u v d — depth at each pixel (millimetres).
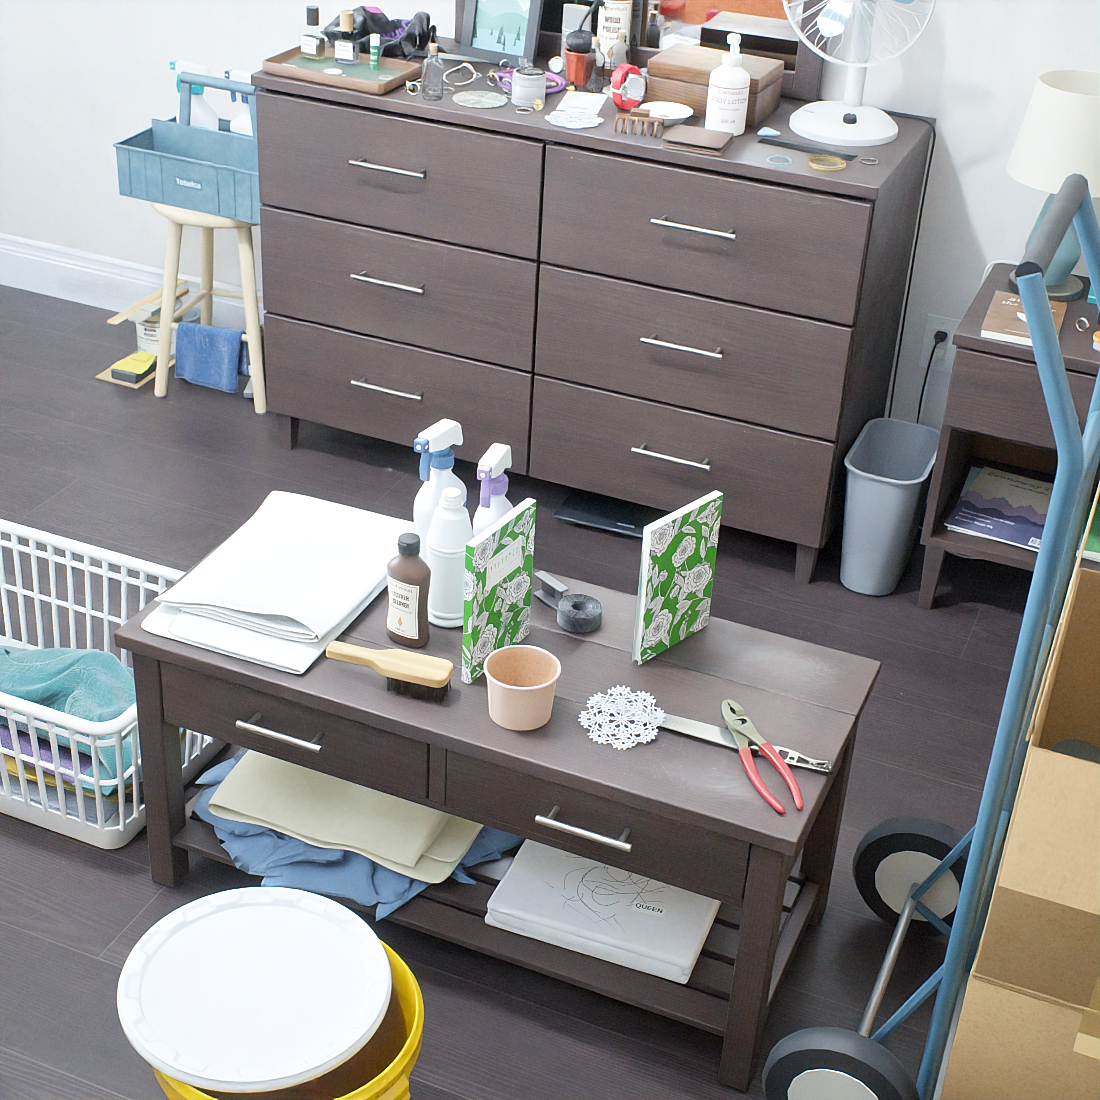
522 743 2183
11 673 2769
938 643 3248
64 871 2595
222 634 2334
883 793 2854
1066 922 1942
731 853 2118
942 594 3398
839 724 2251
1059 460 1726
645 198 3141
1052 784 1845
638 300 3241
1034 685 2075
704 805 2096
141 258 4274
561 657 2351
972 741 2989
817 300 3099
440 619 2391
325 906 2117
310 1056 1915
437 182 3296
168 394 3978
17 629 3135
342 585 2419
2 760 2612
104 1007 2368
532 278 3309
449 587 2361
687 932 2350
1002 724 1886
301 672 2277
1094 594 2191
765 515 3344
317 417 3669
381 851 2458
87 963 2436
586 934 2342
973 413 3101
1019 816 1852
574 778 2139
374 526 2558
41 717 2489
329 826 2504
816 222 3033
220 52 3916
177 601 2367
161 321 3884
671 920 2368
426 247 3371
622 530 3506
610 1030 2378
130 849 2645
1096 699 2258
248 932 2079
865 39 3160
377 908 2422
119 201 4221
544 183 3208
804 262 3076
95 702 2730
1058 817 1840
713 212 3101
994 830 1955
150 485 3612
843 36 3347
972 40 3255
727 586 3384
